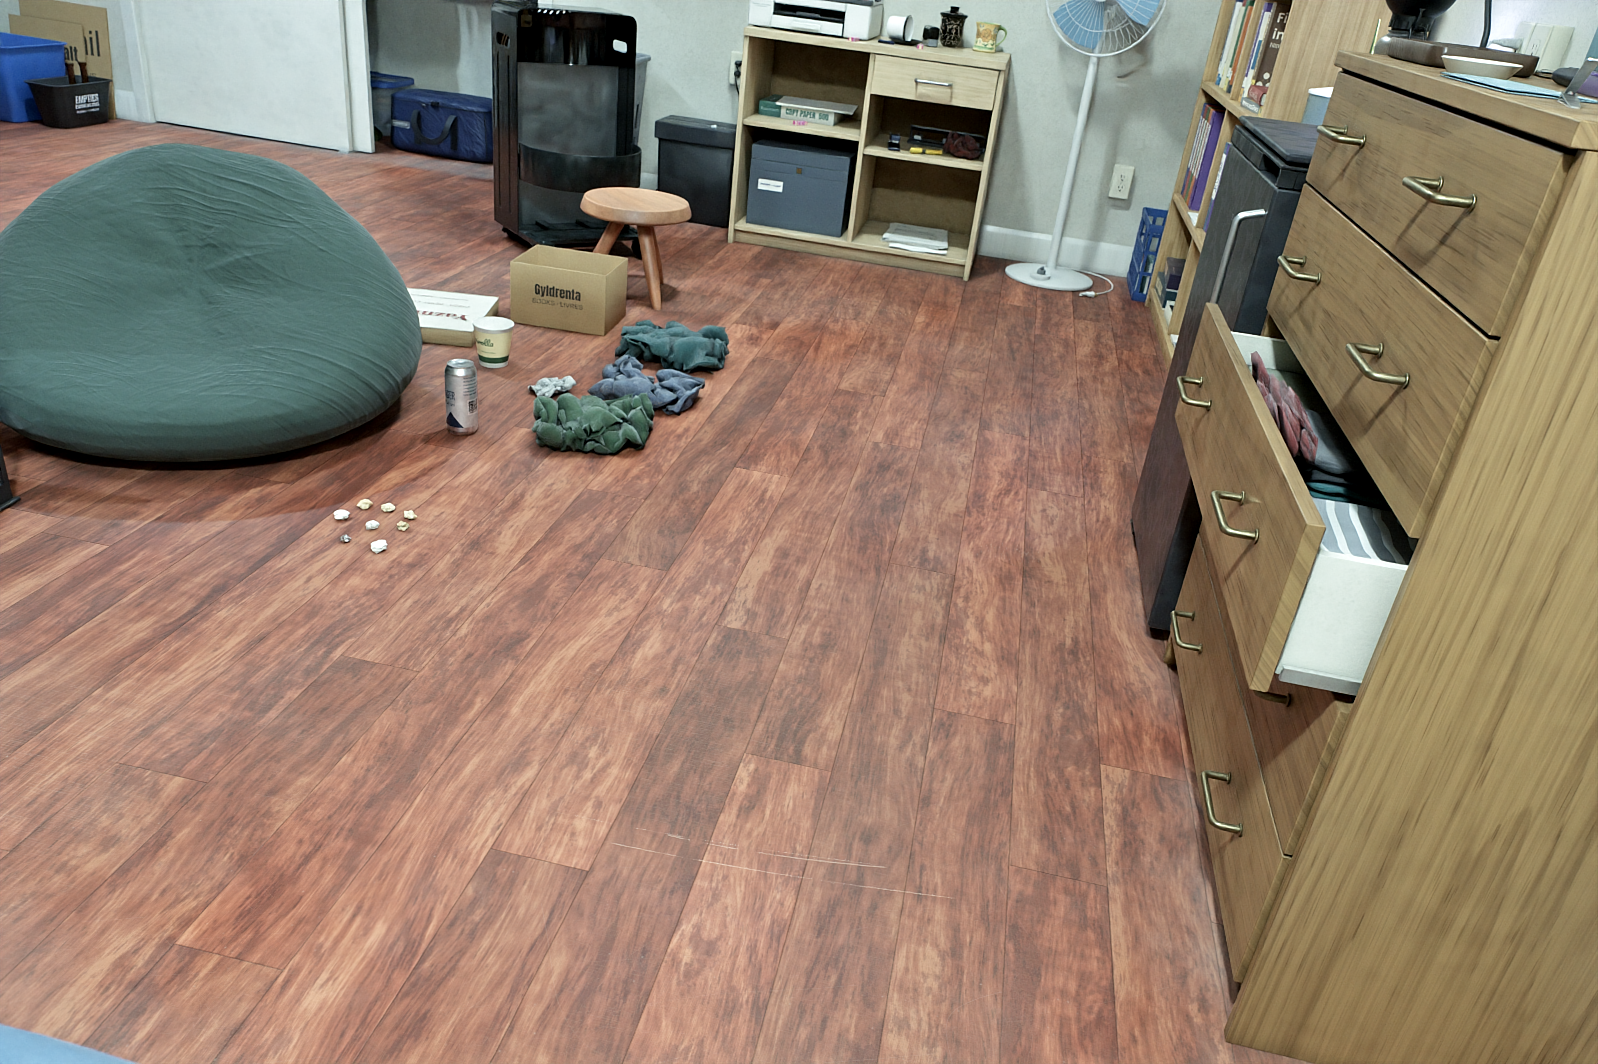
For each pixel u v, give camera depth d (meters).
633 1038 1.198
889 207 4.517
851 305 3.704
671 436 2.603
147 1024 1.154
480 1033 1.184
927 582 2.131
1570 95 0.993
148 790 1.439
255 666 1.685
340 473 2.260
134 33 4.818
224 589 1.855
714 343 3.013
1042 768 1.675
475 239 3.907
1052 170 4.362
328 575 1.925
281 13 4.694
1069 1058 1.236
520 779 1.530
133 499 2.080
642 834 1.464
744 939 1.330
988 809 1.581
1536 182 0.897
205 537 1.991
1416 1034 1.222
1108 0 3.886
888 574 2.141
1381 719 1.073
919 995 1.287
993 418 2.933
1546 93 1.033
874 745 1.679
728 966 1.293
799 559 2.155
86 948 1.225
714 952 1.309
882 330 3.500
